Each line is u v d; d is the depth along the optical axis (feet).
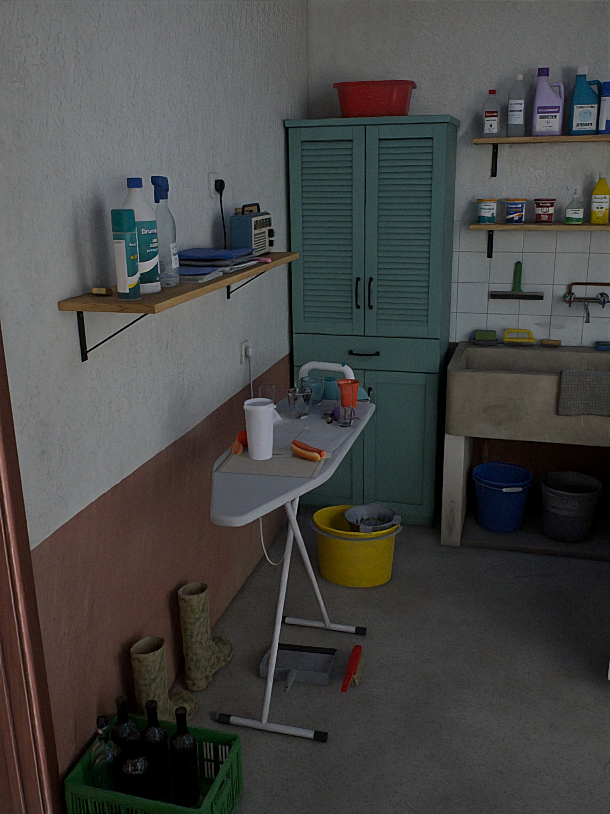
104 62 6.704
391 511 11.081
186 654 8.672
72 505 6.666
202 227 8.907
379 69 12.199
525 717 8.289
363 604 10.486
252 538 11.319
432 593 10.729
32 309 5.954
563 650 9.422
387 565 10.926
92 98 6.561
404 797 7.263
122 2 6.925
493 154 11.728
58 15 6.032
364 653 9.427
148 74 7.463
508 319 12.739
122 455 7.451
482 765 7.635
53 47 5.997
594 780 7.426
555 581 10.986
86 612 6.999
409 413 12.124
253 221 8.823
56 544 6.470
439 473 12.909
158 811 6.406
